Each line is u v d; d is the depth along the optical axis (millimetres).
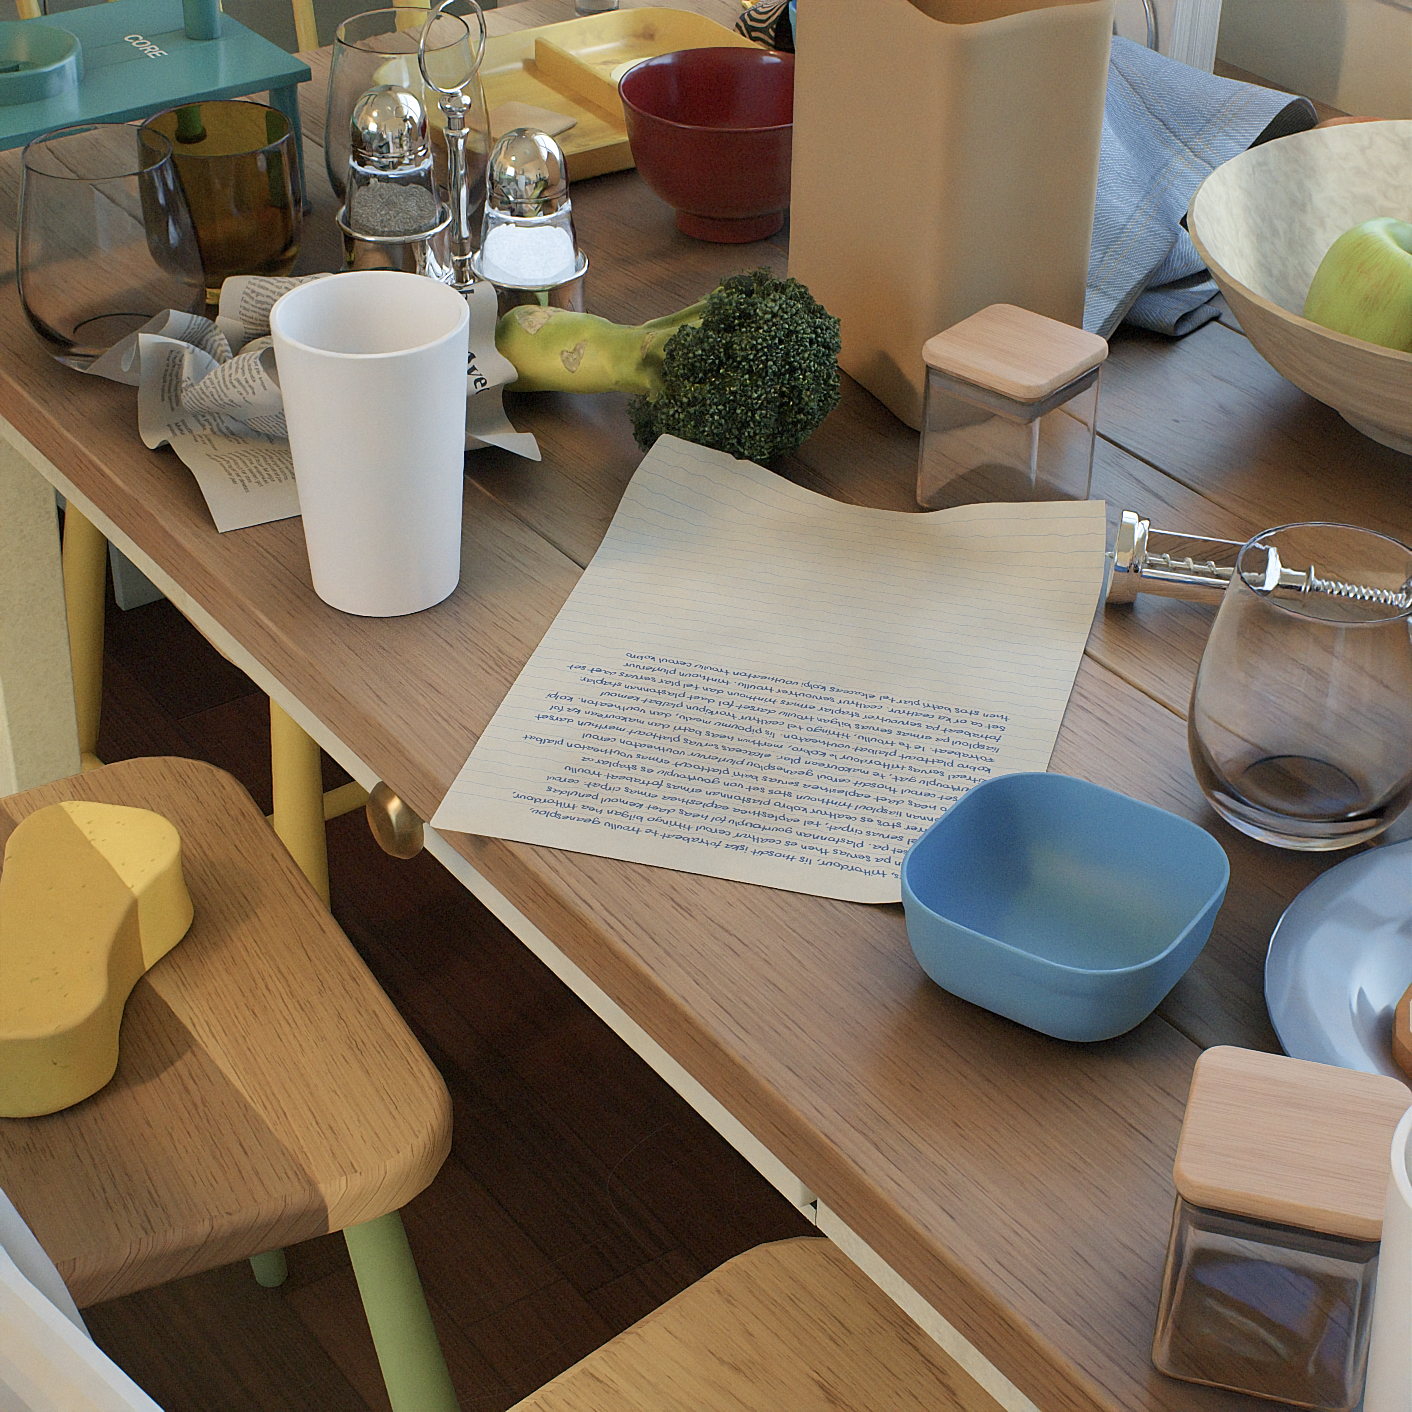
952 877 952
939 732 1061
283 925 1433
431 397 1072
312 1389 1752
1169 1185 853
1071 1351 795
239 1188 1269
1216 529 1197
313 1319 1802
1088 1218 841
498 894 1119
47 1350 643
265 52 1438
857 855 994
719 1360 1185
